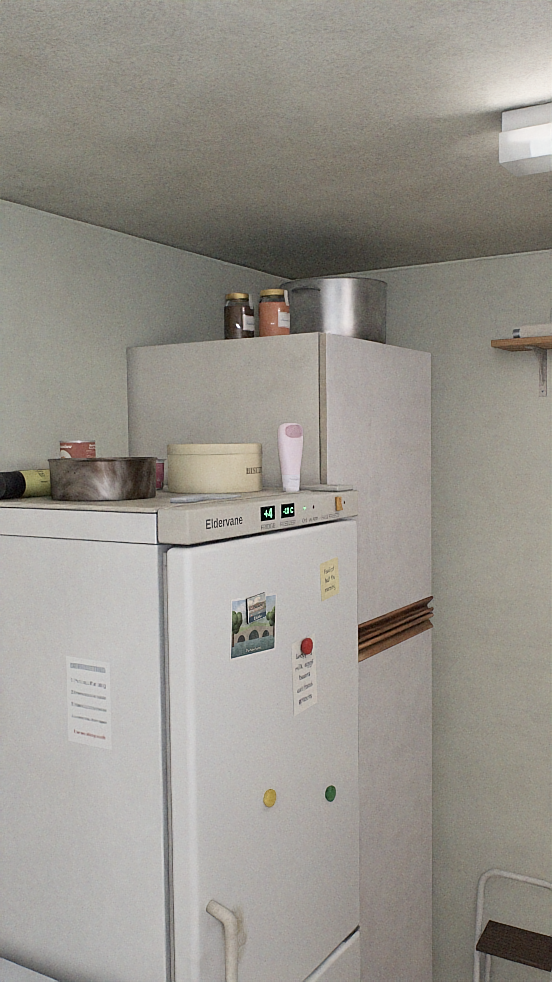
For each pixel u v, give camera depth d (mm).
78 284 2144
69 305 2121
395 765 2356
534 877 2650
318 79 1310
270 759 1667
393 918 2364
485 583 2678
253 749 1618
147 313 2358
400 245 2446
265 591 1641
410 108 1430
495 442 2639
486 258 2616
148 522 1485
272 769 1674
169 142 1579
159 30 1147
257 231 2261
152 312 2375
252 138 1563
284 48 1205
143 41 1178
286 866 1724
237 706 1572
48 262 2062
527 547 2607
